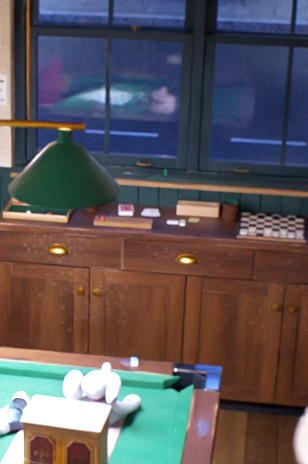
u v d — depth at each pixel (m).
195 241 5.366
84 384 4.070
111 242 5.478
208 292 5.482
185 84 5.560
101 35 5.554
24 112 5.769
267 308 5.442
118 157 5.774
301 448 1.152
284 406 5.692
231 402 5.744
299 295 5.383
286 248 5.286
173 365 4.446
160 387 4.357
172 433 4.019
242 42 5.426
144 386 4.370
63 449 3.746
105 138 5.756
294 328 5.452
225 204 5.472
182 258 5.415
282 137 5.566
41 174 3.596
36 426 3.740
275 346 5.508
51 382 4.423
